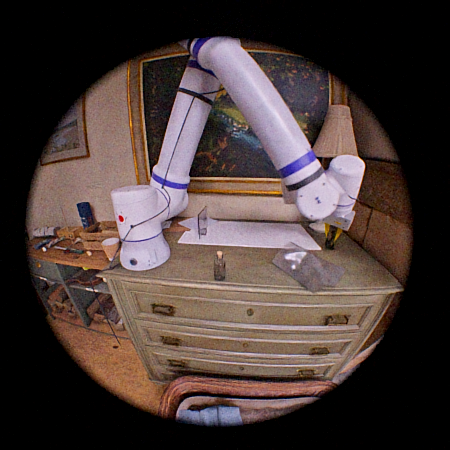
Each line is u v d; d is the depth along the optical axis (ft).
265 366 2.419
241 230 3.087
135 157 3.440
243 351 2.323
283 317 1.963
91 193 4.063
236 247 2.532
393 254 1.937
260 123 1.236
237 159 3.365
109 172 3.796
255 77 1.112
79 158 3.715
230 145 3.272
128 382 3.230
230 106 2.986
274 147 1.275
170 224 3.352
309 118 2.911
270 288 1.752
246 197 3.717
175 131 1.858
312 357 2.231
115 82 2.968
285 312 1.926
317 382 2.206
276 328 2.024
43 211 4.475
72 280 3.460
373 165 2.168
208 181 3.547
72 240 3.955
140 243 1.934
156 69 2.794
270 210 3.778
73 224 4.519
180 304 2.045
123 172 3.766
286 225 3.316
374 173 2.288
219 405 2.016
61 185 4.056
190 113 1.755
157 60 2.713
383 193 2.133
